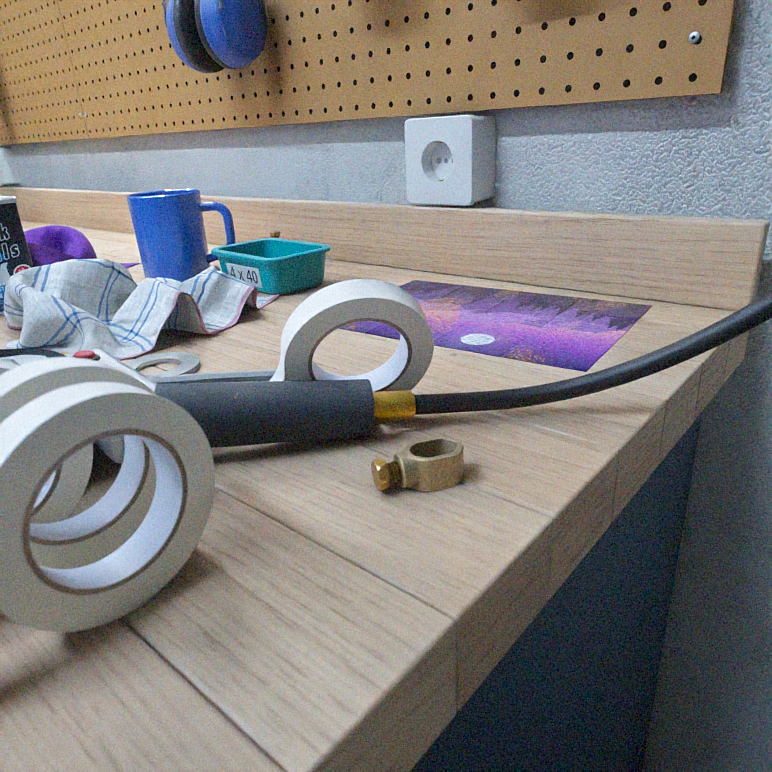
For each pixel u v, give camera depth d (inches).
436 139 23.96
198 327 19.48
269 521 10.12
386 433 12.78
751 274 18.38
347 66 26.66
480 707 11.25
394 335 18.68
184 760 6.31
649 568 19.53
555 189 23.34
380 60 25.45
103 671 7.43
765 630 23.68
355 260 29.05
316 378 12.74
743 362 21.01
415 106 25.08
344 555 9.23
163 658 7.68
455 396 12.77
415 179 25.24
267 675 7.24
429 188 24.94
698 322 18.28
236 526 10.04
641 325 18.31
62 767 6.31
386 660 7.35
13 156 55.57
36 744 6.57
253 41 27.41
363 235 28.18
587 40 20.00
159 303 19.53
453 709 8.43
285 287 23.83
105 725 6.74
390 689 7.01
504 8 21.41
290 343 11.90
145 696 7.06
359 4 25.22
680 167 20.29
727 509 23.08
